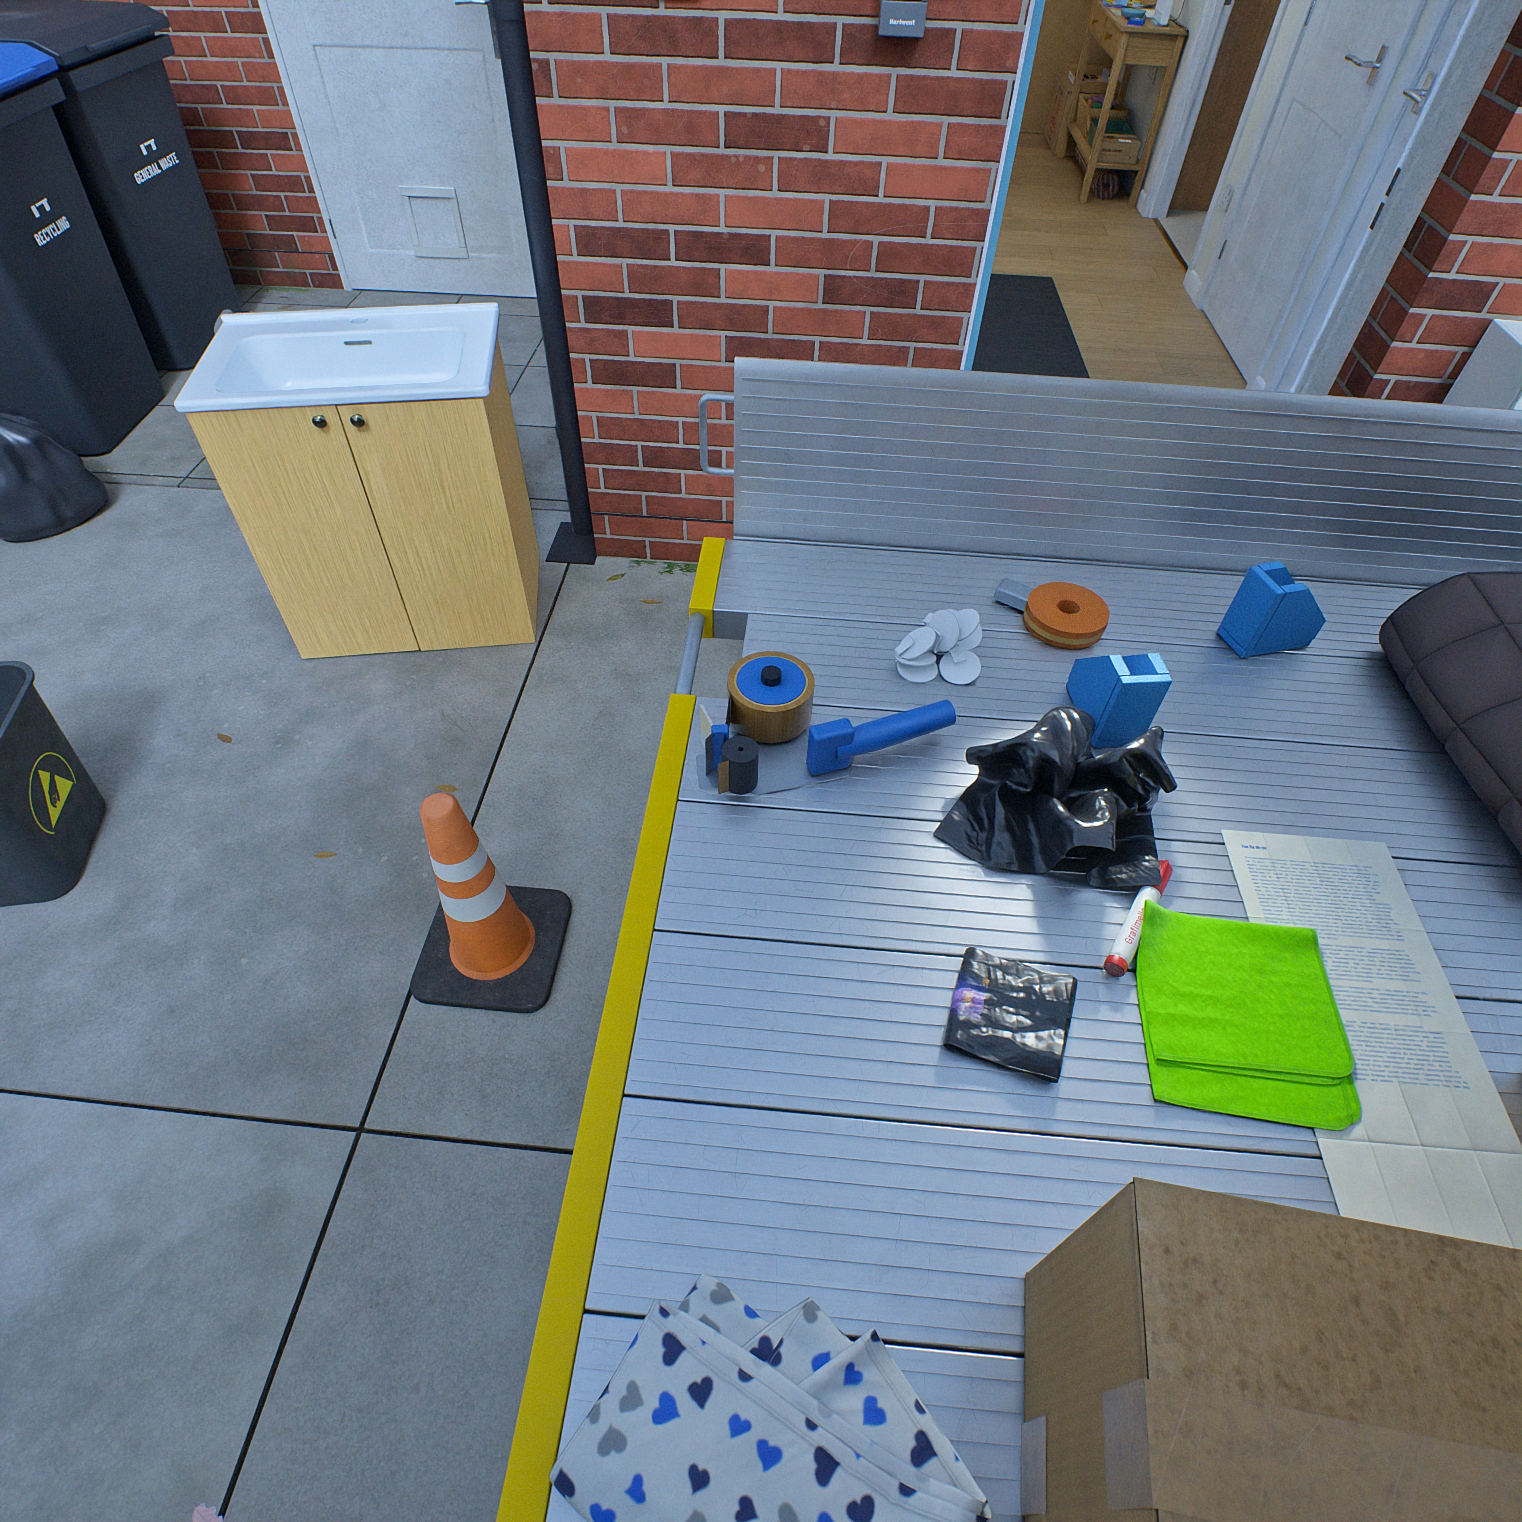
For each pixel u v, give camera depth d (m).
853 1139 0.700
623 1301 0.623
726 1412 0.569
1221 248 3.752
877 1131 0.704
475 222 3.637
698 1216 0.660
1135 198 4.810
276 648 2.352
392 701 2.231
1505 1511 0.375
